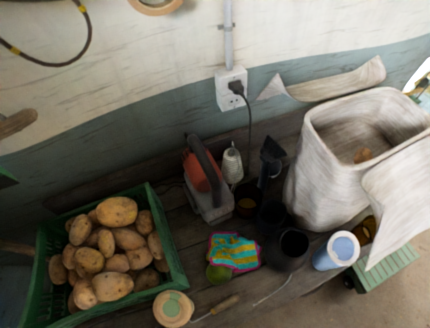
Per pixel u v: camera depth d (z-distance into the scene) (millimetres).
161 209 722
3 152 471
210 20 451
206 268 650
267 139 575
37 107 426
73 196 677
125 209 598
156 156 745
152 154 730
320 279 609
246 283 620
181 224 730
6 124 361
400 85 1019
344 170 378
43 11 314
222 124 751
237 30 496
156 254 583
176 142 732
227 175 686
